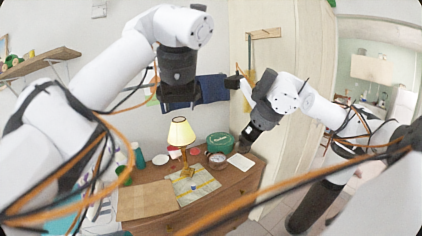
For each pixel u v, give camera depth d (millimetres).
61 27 321
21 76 230
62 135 97
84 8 356
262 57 671
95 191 459
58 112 97
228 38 847
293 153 828
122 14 481
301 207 833
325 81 863
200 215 602
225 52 871
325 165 664
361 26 1284
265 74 302
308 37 530
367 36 1541
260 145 837
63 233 225
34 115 70
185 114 859
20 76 223
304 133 841
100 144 139
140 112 702
